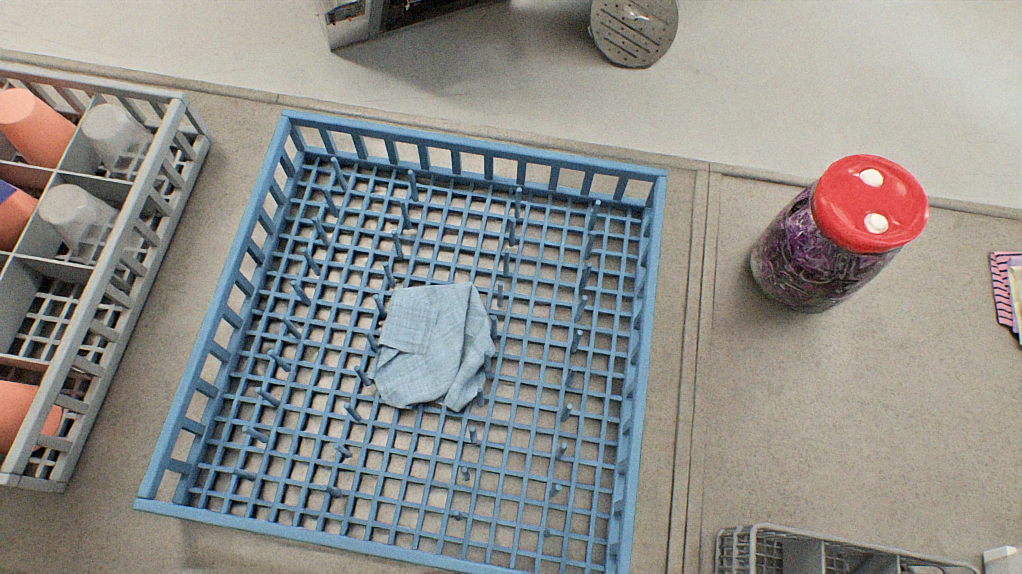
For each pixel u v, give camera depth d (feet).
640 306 2.729
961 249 2.928
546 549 2.433
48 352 2.657
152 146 2.699
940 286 2.859
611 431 2.602
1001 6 7.436
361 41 7.120
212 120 3.147
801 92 6.958
